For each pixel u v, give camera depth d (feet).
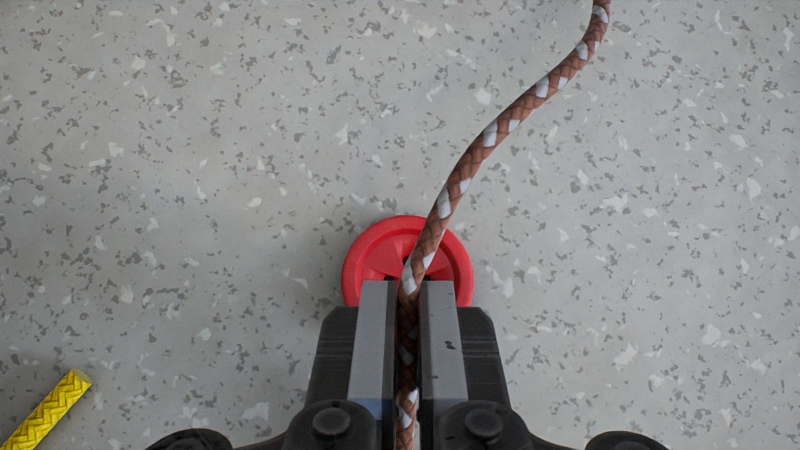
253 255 0.482
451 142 0.506
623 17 0.535
